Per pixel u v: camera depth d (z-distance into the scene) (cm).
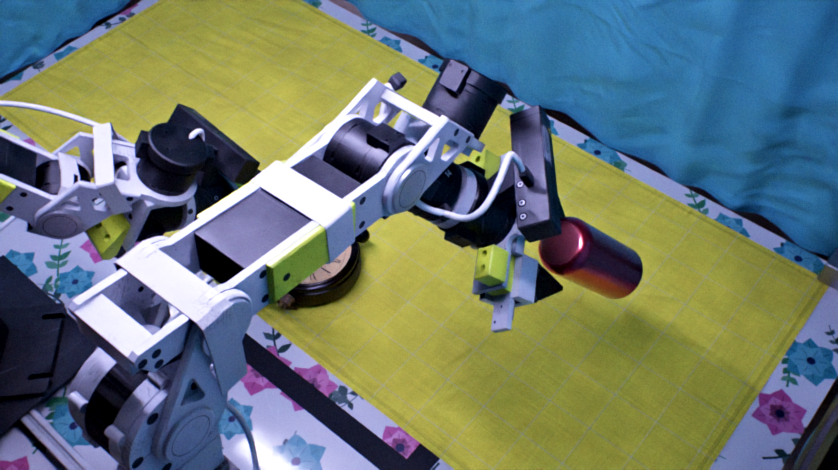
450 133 64.4
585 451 95.4
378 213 62.9
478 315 107.3
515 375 101.7
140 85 136.9
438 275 111.4
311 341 105.5
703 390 99.8
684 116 112.9
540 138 71.4
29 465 96.1
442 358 103.5
